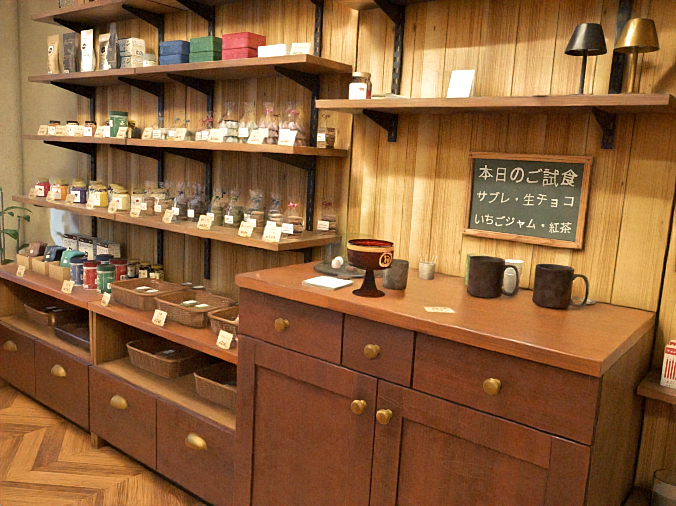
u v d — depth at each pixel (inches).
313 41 79.64
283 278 63.28
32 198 106.58
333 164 79.54
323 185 81.00
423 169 71.23
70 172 123.39
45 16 105.06
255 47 79.87
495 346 46.32
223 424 72.69
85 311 118.08
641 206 57.04
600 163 58.94
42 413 103.34
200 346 72.74
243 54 79.33
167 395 80.18
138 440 83.33
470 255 64.41
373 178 75.79
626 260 58.32
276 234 70.62
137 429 83.21
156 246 105.80
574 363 42.69
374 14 73.37
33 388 102.13
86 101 115.33
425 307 53.98
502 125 64.72
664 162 55.49
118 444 86.72
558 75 60.61
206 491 74.79
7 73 130.99
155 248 106.04
